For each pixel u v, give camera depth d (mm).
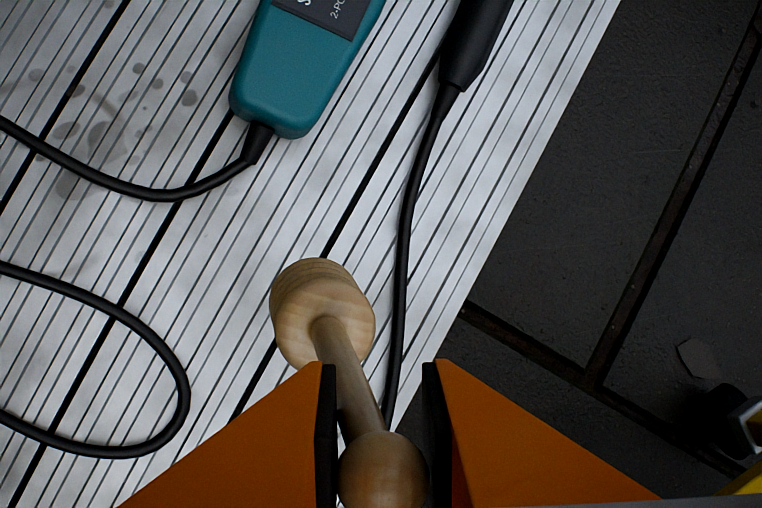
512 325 968
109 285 415
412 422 945
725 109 1031
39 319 407
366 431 149
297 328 215
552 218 982
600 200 992
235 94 403
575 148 991
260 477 115
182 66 426
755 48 1041
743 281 1018
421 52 446
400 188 440
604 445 979
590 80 998
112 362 413
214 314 423
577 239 985
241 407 432
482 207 447
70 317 411
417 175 434
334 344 193
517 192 451
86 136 417
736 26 1035
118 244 416
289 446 125
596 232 990
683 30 1022
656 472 988
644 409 989
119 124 418
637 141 1004
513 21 455
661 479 989
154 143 422
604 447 979
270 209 430
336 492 153
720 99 1031
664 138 1010
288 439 128
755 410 912
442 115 434
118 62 419
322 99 408
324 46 408
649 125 1008
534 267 975
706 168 1017
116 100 420
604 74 1002
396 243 438
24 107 411
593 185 992
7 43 412
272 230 428
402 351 431
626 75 1006
